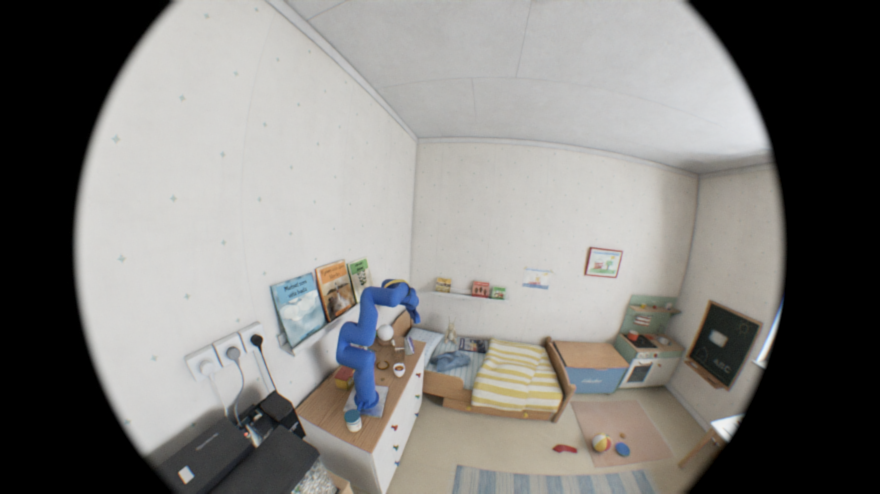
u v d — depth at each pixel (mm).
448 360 1640
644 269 1479
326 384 841
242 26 285
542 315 1856
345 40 606
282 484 235
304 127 649
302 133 647
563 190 1630
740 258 693
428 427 1261
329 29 528
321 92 677
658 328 1430
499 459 971
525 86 879
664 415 913
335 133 828
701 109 468
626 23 315
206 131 320
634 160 1353
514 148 1690
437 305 2142
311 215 778
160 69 160
